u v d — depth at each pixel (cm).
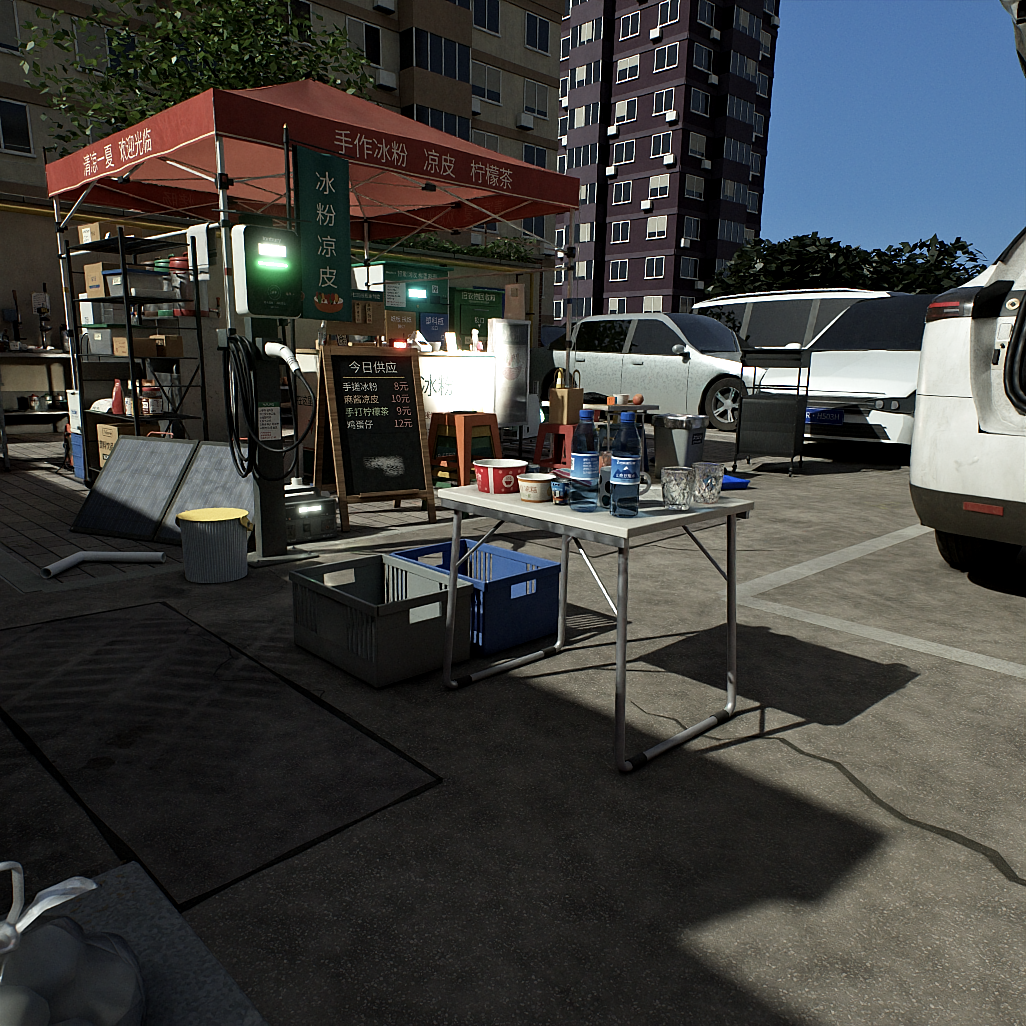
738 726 203.2
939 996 120.3
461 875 144.0
